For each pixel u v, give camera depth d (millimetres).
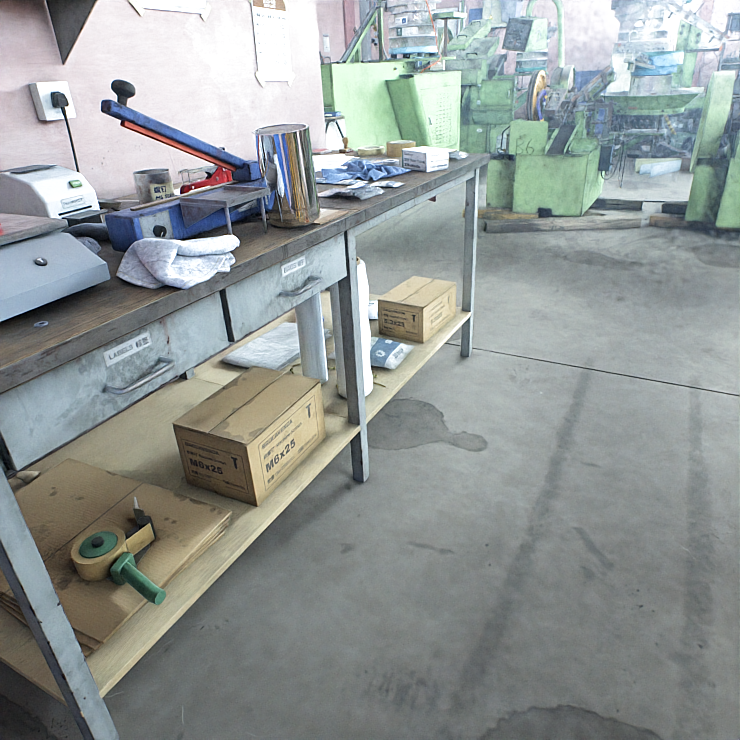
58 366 780
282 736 1128
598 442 1941
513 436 1994
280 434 1436
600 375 2348
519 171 4443
